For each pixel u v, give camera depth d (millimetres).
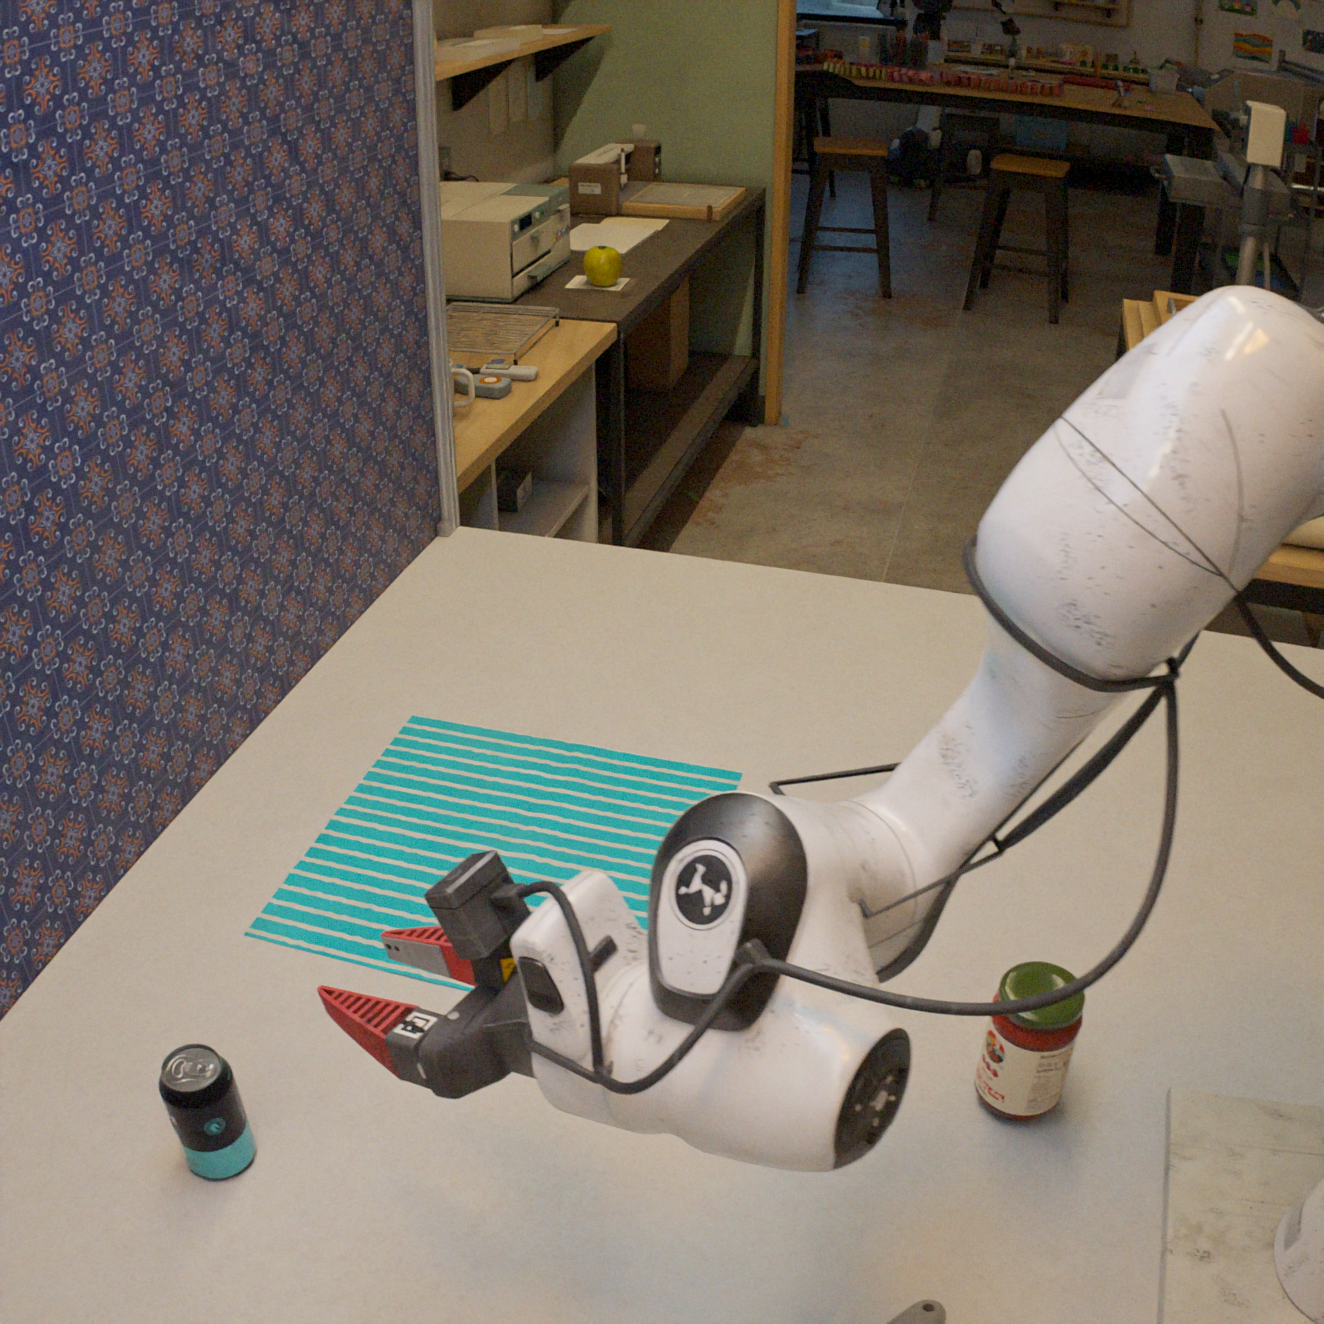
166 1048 1056
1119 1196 936
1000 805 669
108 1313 830
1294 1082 1021
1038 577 548
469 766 1404
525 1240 913
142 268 1121
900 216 7195
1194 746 1439
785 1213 935
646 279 3055
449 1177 959
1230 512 516
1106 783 1382
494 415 2305
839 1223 927
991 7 8298
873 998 561
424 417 1765
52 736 1108
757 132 3937
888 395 4693
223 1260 882
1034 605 556
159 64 1069
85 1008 1089
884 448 4271
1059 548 539
